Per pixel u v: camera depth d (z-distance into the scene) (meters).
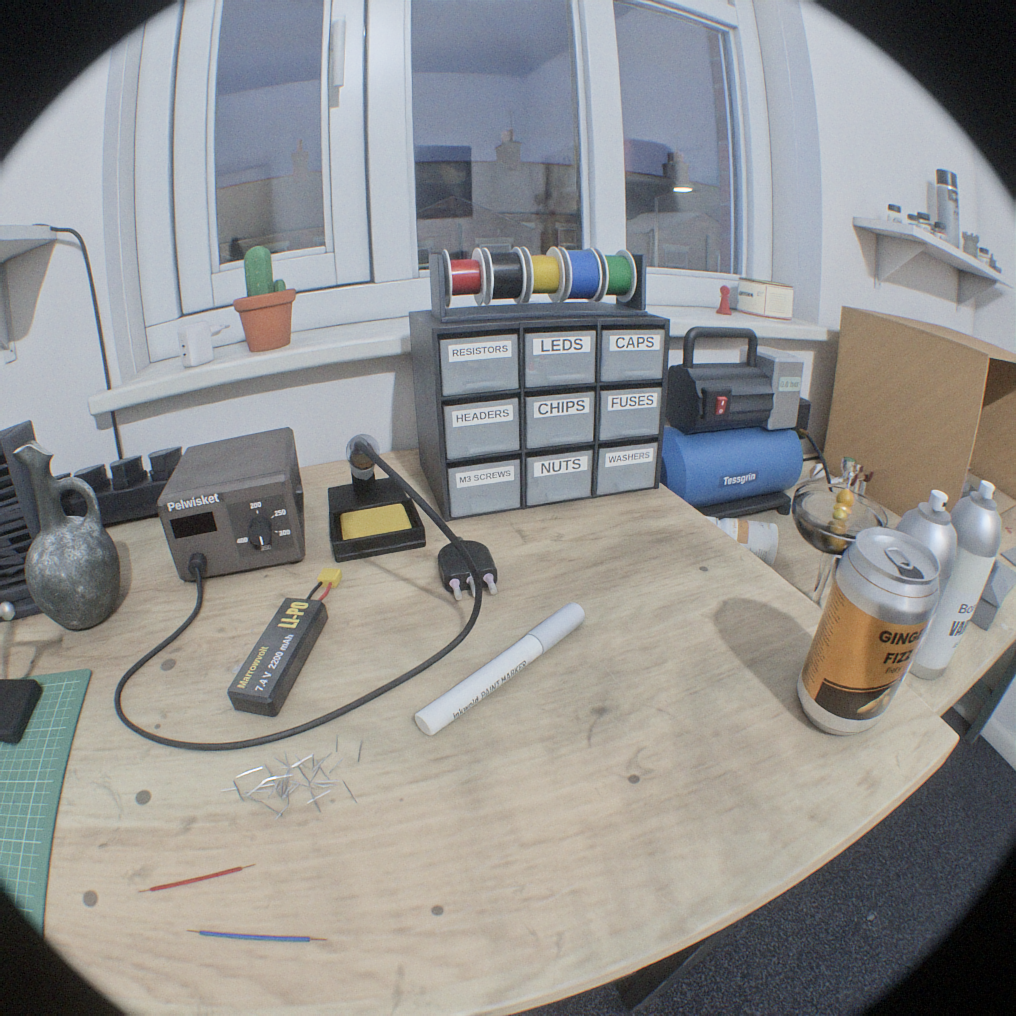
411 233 0.717
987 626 0.445
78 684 0.308
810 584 0.571
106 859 0.195
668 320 0.486
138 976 0.139
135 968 0.143
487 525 0.513
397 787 0.264
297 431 0.657
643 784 0.260
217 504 0.408
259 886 0.203
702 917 0.185
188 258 0.624
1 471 0.357
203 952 0.163
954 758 1.052
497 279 0.461
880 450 0.724
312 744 0.289
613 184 0.745
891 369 0.664
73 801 0.222
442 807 0.253
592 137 0.699
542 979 0.167
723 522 0.609
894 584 0.216
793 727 0.279
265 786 0.259
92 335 0.506
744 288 0.813
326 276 0.707
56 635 0.360
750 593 0.402
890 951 0.639
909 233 0.635
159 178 0.537
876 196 0.739
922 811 0.943
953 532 0.314
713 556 0.452
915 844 0.866
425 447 0.577
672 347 0.765
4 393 0.481
